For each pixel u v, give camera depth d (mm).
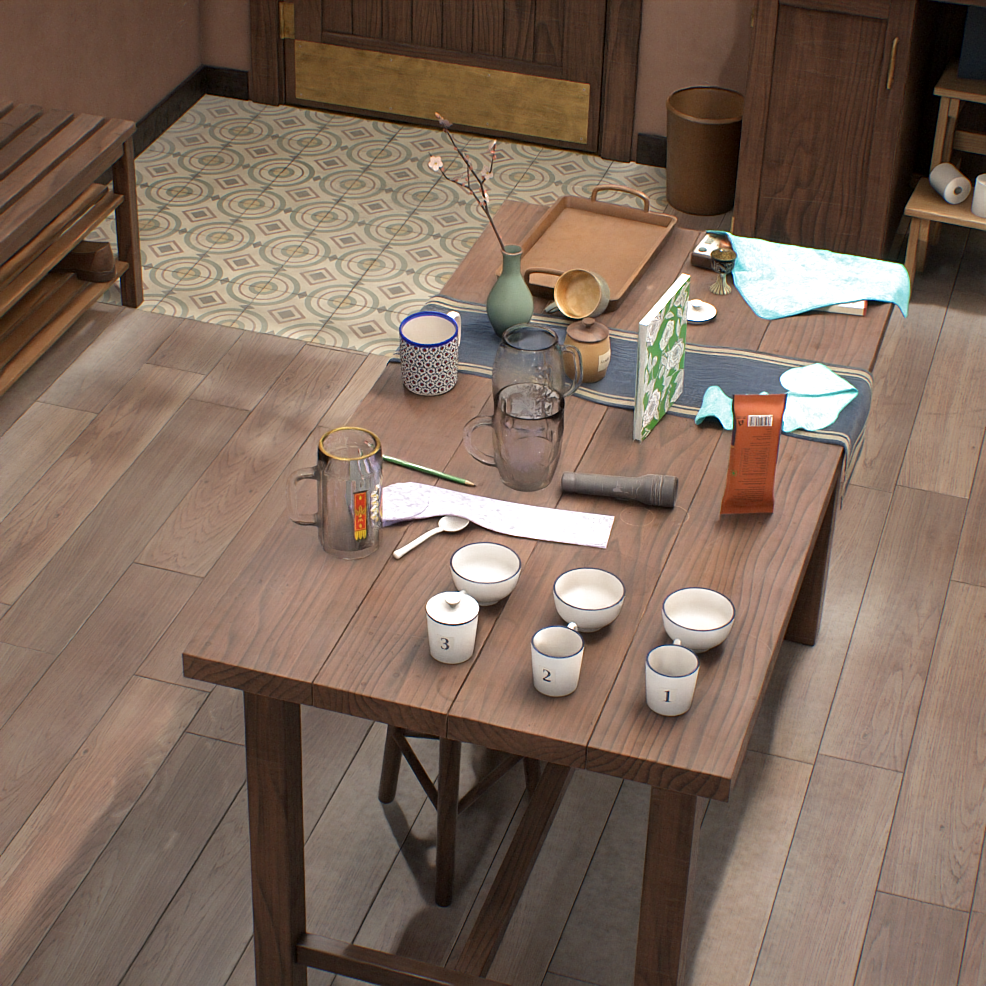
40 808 3597
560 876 3497
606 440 3212
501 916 3171
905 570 4238
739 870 3521
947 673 3969
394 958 3091
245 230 5373
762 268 3679
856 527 4358
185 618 4042
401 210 5490
